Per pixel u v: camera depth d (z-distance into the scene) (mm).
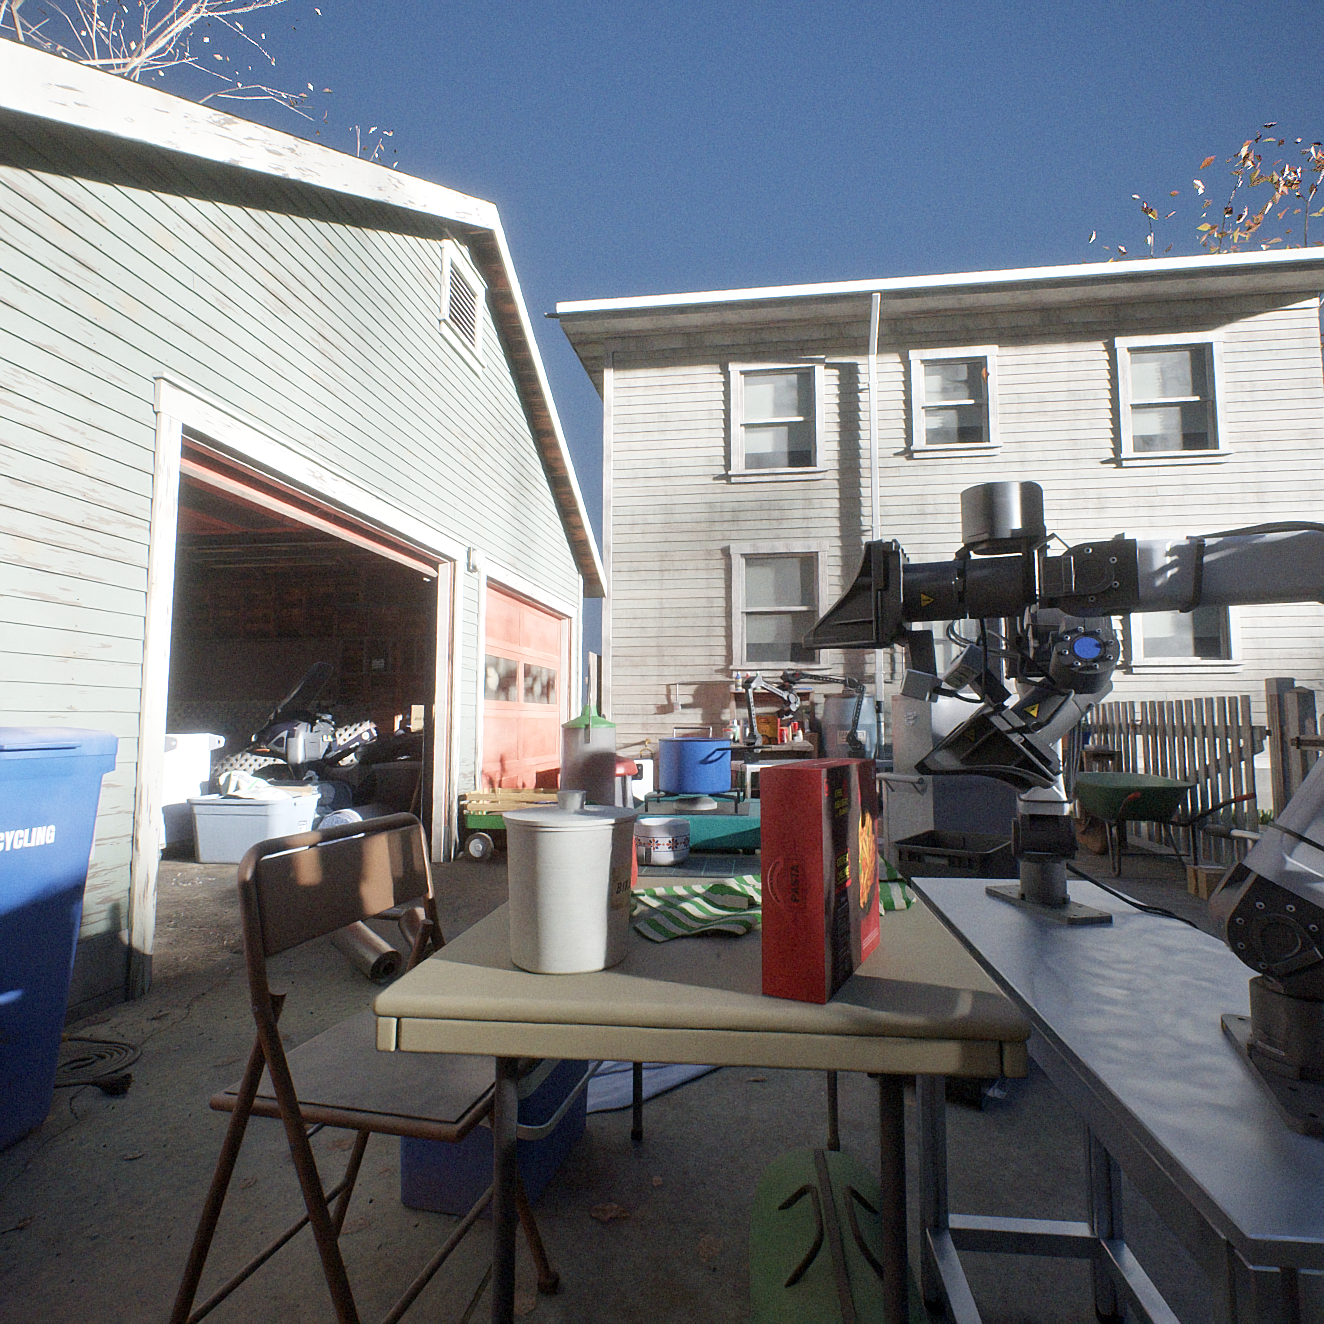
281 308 3509
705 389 9073
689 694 8807
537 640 7569
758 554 8851
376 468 4316
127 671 2656
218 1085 2013
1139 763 8107
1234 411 8290
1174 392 8516
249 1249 1388
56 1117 1852
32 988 1733
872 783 864
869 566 734
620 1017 681
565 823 758
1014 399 8604
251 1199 1533
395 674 8736
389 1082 1082
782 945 700
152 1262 1355
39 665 2340
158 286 2803
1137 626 8214
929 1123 1256
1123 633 8255
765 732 5553
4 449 2244
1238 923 577
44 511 2356
